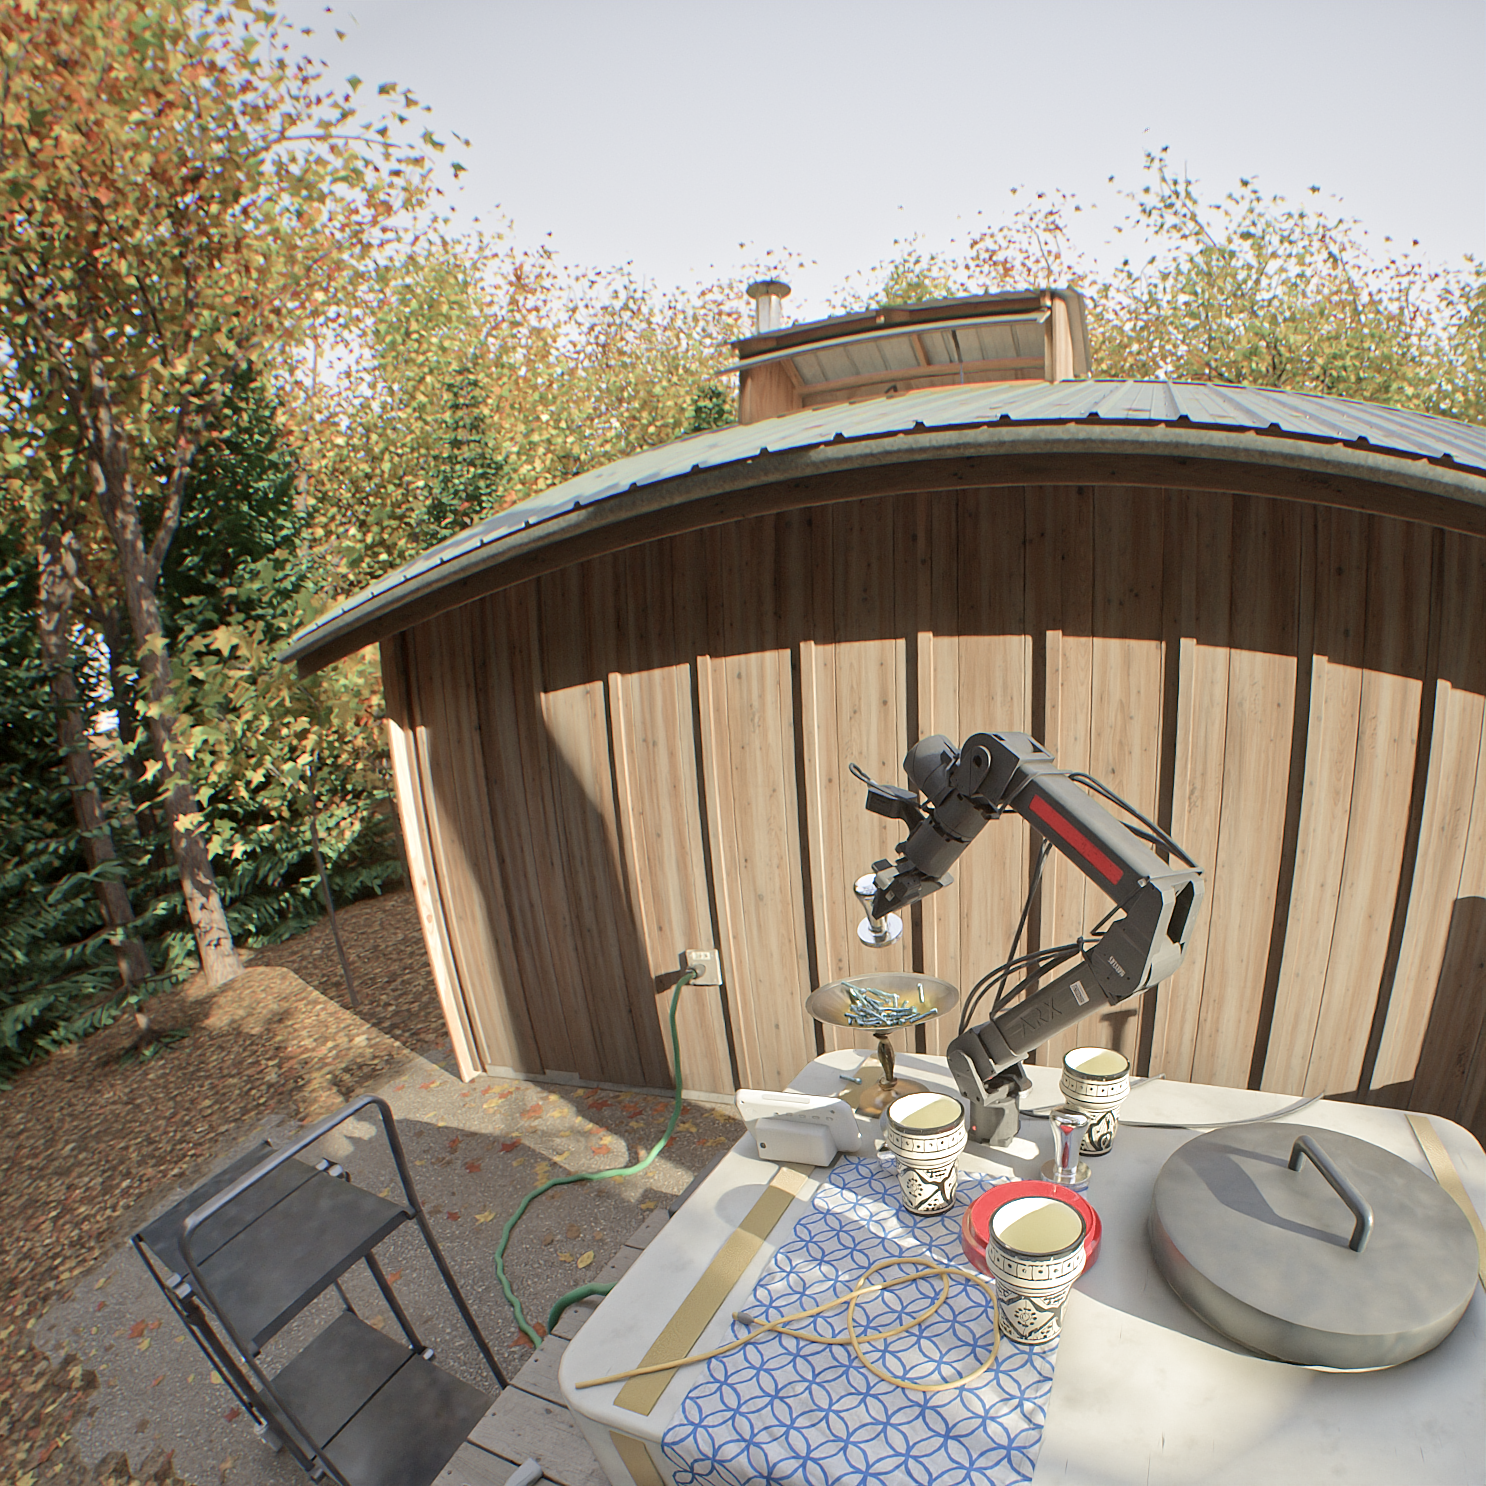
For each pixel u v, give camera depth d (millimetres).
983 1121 927
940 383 3451
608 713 2368
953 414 1570
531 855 2748
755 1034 2958
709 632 2152
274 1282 990
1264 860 2195
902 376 3386
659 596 2100
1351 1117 1005
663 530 1669
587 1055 3223
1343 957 2284
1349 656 1792
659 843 2613
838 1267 747
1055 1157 867
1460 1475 503
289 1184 1254
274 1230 1115
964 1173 888
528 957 3020
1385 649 1747
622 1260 1543
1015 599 1940
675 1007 2654
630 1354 637
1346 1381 605
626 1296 702
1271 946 2331
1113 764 2155
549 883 2801
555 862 2725
